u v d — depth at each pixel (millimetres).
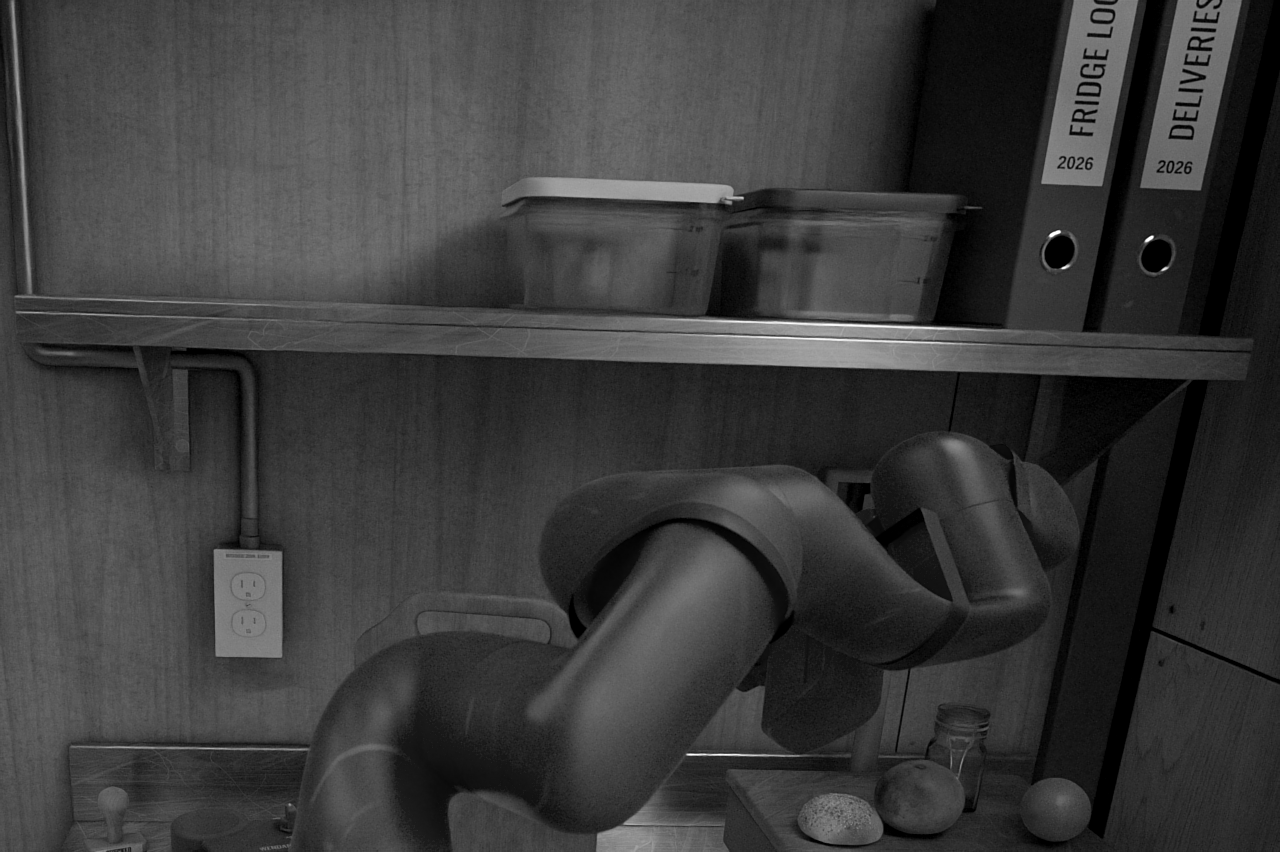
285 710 1434
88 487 1341
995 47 1105
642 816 1482
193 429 1327
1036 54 1041
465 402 1334
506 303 1304
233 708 1429
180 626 1395
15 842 1468
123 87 1219
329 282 1287
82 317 1039
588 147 1260
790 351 1080
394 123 1243
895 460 798
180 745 1427
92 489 1341
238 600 1337
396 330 1056
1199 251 1306
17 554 1359
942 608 727
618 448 1358
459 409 1336
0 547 1356
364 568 1386
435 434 1343
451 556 1387
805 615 746
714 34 1233
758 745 1480
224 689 1422
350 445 1342
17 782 1444
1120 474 1378
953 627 734
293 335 1053
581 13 1220
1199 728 1337
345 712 647
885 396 1356
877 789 1226
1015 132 1072
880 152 1276
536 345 1067
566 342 1067
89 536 1357
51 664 1401
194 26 1206
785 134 1266
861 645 751
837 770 1477
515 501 1371
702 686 597
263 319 1048
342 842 611
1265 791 1241
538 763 570
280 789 1445
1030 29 1051
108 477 1338
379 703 653
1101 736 1479
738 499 602
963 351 1088
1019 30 1067
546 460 1358
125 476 1339
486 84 1236
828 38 1240
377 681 660
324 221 1268
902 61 1250
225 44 1212
